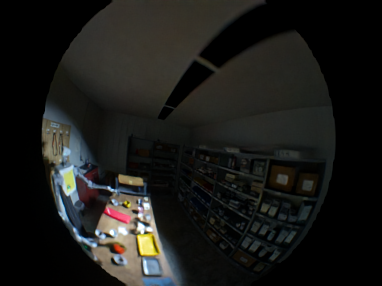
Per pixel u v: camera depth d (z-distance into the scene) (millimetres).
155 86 1192
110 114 2568
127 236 504
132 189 1673
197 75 801
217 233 1270
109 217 617
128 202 1063
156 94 1432
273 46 235
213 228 1295
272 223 572
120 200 1086
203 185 2006
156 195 2897
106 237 305
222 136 2269
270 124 1162
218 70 672
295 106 642
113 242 309
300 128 611
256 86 776
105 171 2388
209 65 639
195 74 791
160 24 316
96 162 2176
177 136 3802
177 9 201
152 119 3272
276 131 1046
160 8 175
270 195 903
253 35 232
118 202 1012
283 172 647
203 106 1680
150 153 3264
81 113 1098
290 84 430
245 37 279
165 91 1322
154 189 3270
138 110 2360
